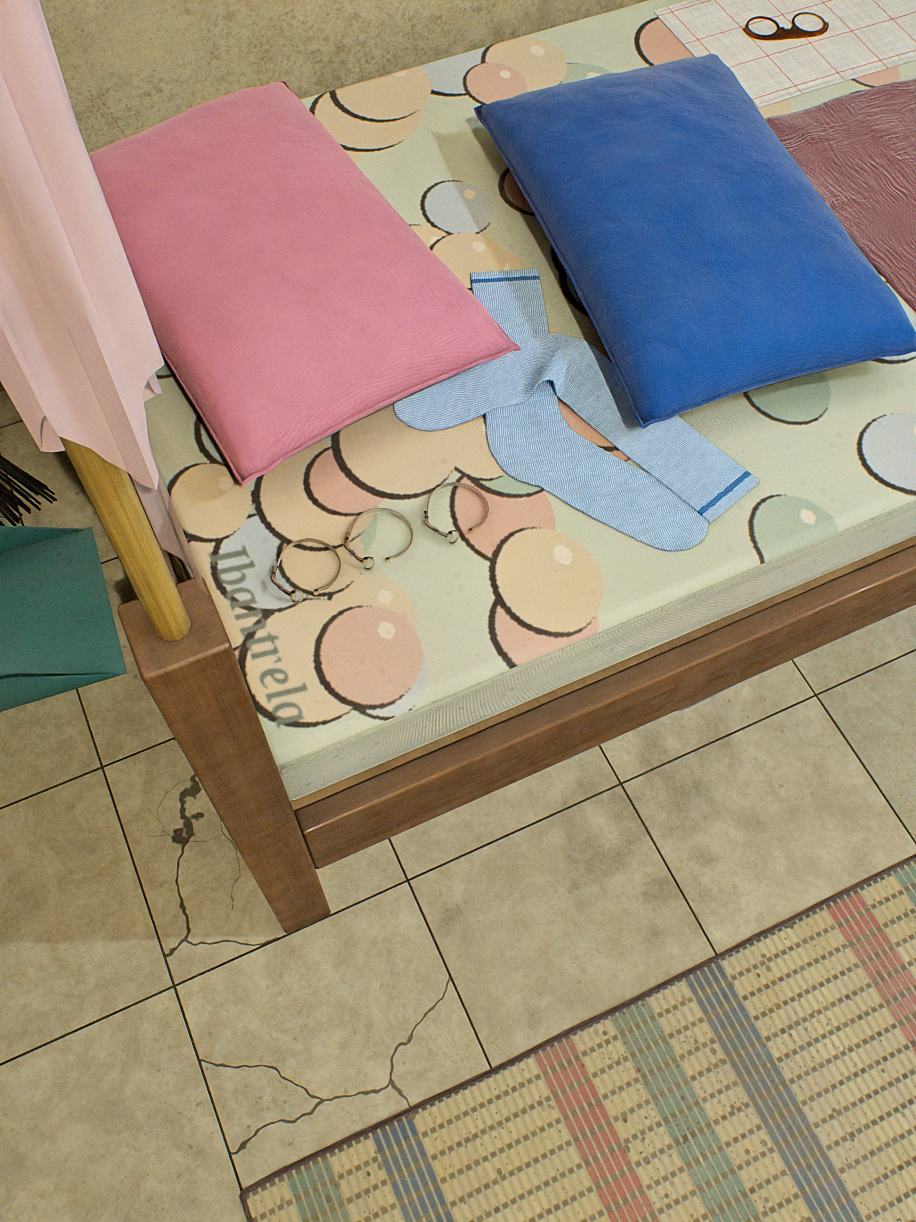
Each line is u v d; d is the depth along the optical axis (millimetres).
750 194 1197
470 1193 1194
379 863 1368
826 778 1426
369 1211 1185
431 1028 1275
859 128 1424
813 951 1317
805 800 1412
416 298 1141
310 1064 1256
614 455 1171
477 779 1170
